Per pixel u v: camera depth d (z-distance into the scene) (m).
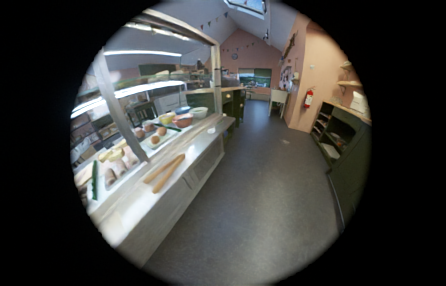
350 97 0.686
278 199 0.722
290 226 0.492
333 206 0.474
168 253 0.368
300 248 0.322
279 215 0.596
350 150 0.478
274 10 1.004
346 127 0.821
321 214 0.472
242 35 3.561
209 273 0.284
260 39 3.347
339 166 0.603
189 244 0.453
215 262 0.352
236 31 3.506
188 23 2.023
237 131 1.888
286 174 0.949
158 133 0.508
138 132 0.516
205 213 0.679
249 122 2.266
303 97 1.463
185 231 0.536
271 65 4.035
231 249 0.429
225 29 3.173
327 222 0.388
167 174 0.311
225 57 4.856
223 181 0.962
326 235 0.307
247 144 1.503
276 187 0.834
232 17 2.390
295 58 1.491
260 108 3.487
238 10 1.697
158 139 0.455
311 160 1.063
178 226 0.564
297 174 0.919
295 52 1.426
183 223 0.591
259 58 4.088
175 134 0.533
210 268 0.314
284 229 0.487
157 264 0.277
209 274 0.278
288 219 0.546
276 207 0.662
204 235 0.521
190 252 0.402
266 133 1.783
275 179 0.918
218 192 0.855
